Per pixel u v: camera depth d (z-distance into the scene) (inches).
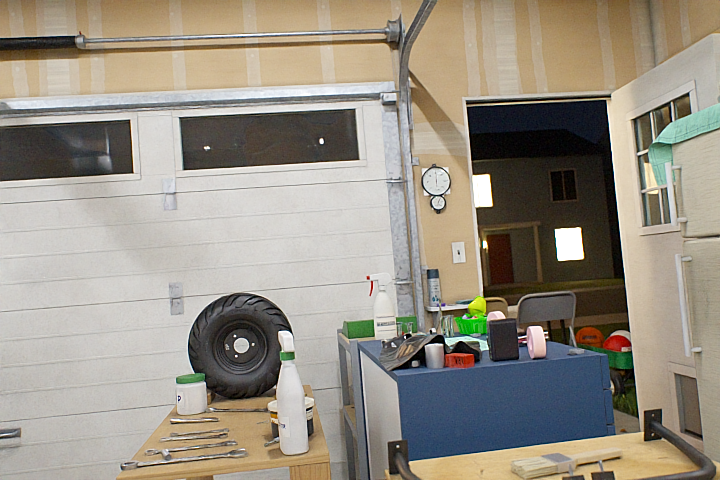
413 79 138.92
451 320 74.70
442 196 137.04
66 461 123.46
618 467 41.17
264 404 77.64
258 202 131.15
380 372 63.57
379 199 134.26
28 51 129.46
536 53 142.78
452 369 51.78
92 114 128.28
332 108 134.11
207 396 80.32
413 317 114.04
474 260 137.97
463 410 51.49
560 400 52.52
